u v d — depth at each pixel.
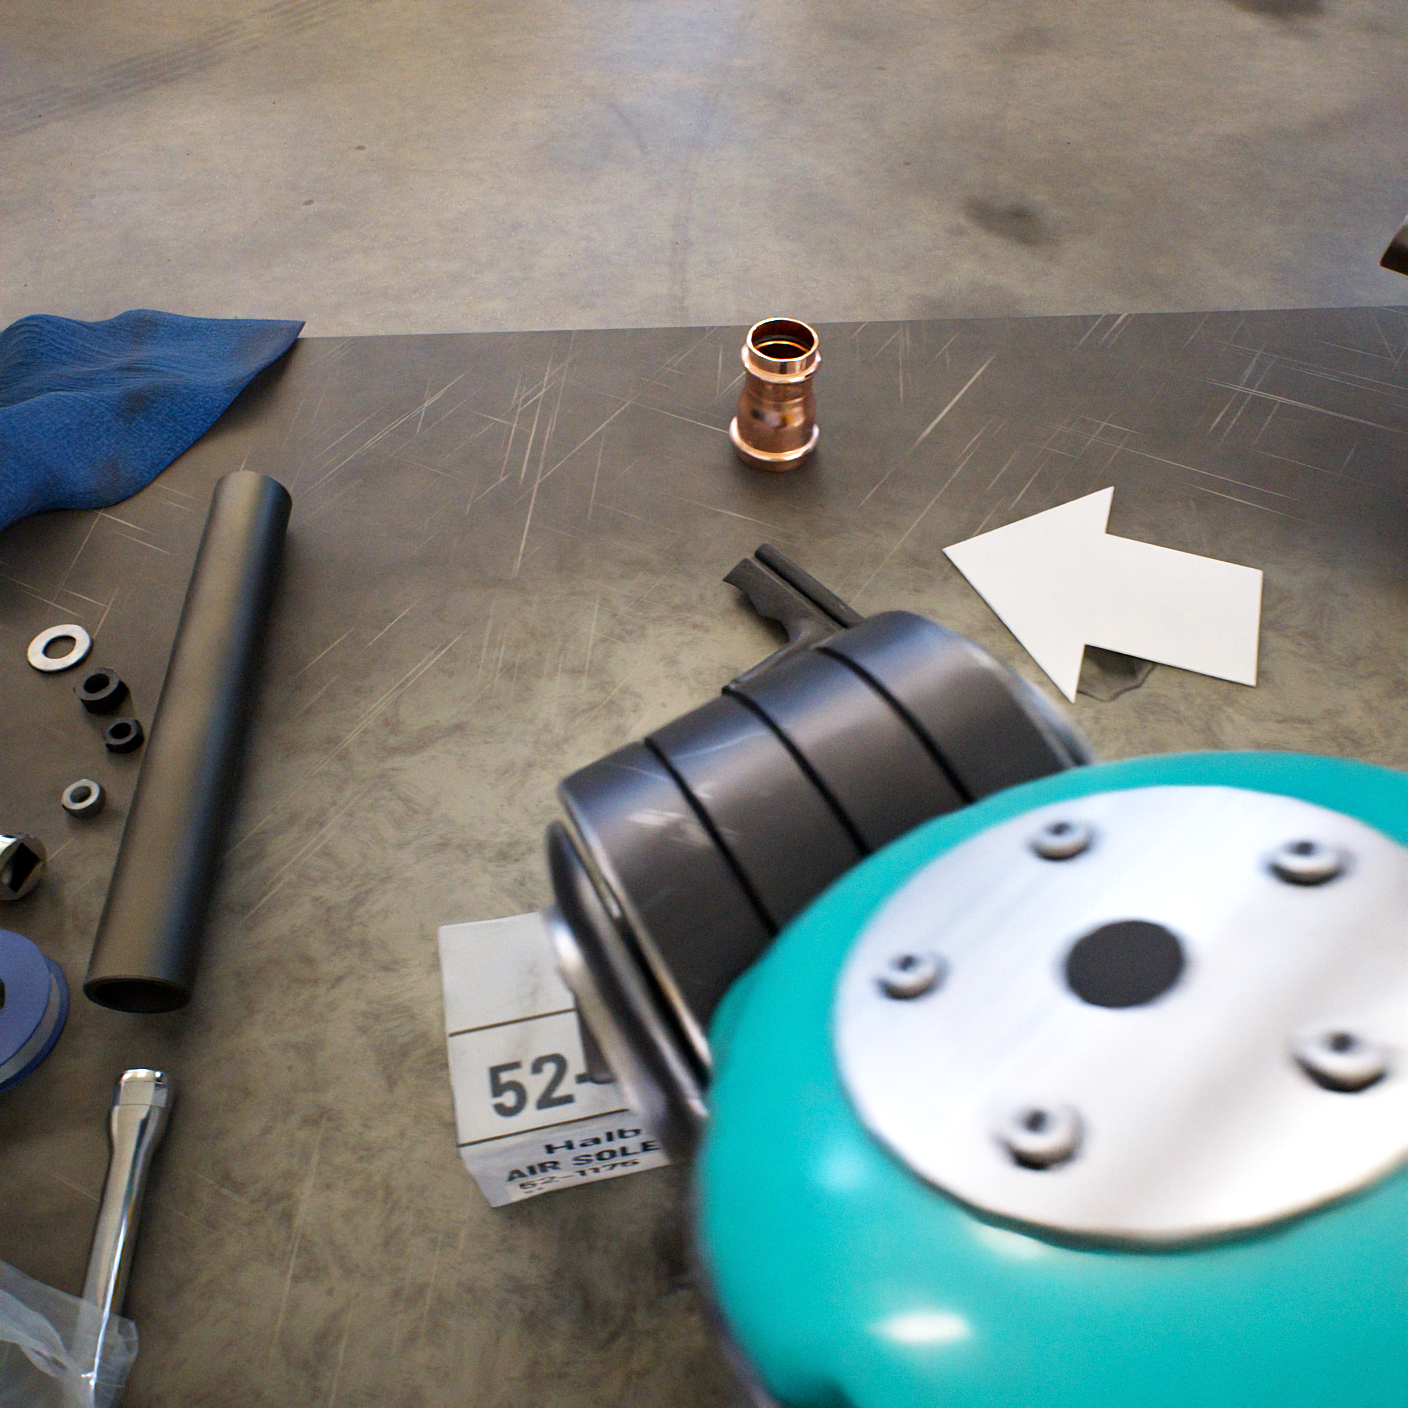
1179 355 0.600
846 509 0.530
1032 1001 0.076
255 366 0.572
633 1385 0.321
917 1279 0.064
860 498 0.534
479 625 0.486
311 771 0.442
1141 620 0.489
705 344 0.602
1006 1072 0.072
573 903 0.139
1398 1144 0.058
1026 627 0.486
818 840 0.130
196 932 0.382
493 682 0.468
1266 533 0.523
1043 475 0.545
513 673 0.471
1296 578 0.507
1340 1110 0.061
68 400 0.535
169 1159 0.356
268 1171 0.355
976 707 0.136
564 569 0.506
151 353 0.577
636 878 0.130
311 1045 0.378
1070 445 0.557
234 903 0.408
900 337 0.607
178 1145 0.359
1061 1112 0.066
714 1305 0.077
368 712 0.459
